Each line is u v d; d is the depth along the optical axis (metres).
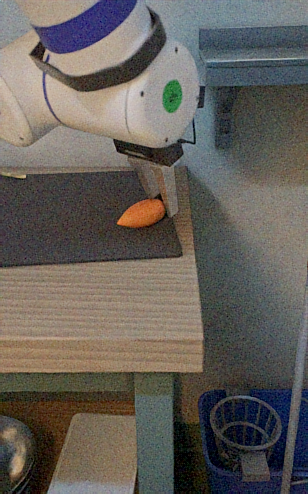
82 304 0.616
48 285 0.659
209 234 1.212
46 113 0.555
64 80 0.477
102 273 0.685
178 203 0.919
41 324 0.579
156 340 0.554
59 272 0.690
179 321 0.579
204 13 1.001
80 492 1.035
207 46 1.015
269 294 1.282
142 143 0.491
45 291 0.645
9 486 1.117
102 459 1.105
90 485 1.049
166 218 0.845
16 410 1.377
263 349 1.360
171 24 1.011
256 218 1.190
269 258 1.236
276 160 1.127
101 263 0.712
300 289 1.273
